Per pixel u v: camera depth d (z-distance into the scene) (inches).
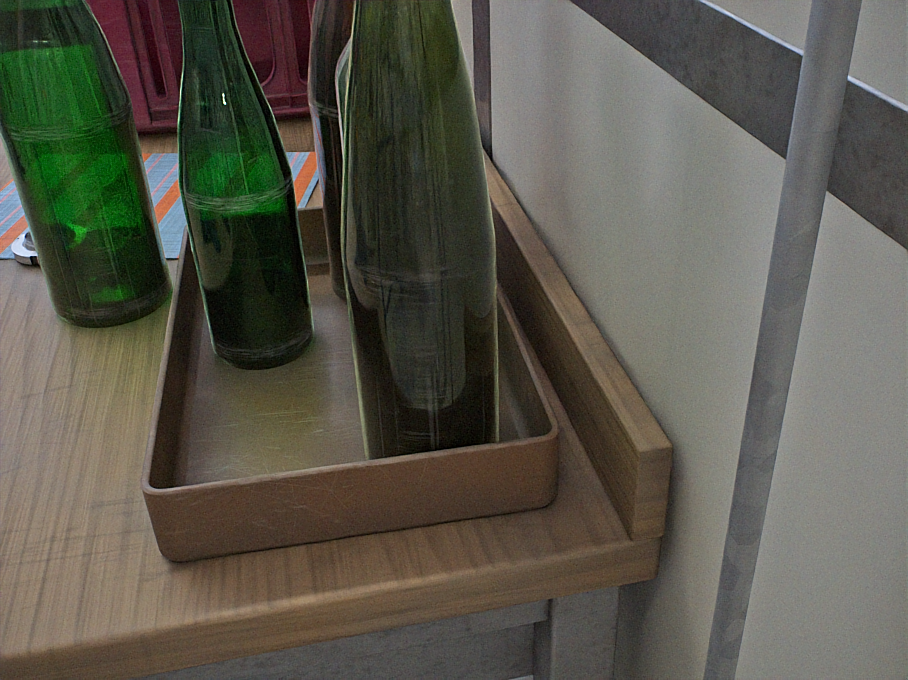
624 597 23.04
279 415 22.33
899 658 11.73
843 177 11.39
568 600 20.05
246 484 17.75
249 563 18.59
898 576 11.50
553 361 22.71
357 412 22.31
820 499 13.08
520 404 21.95
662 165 16.92
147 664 17.65
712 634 12.92
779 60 12.45
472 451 18.26
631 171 18.49
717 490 16.55
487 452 18.34
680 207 16.40
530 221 26.97
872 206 10.90
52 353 25.40
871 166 10.81
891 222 10.59
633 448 17.70
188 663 17.86
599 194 20.60
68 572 18.57
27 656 16.96
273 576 18.27
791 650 14.60
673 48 15.67
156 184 34.82
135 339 25.84
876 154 10.69
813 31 8.50
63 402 23.46
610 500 19.70
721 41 13.97
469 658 22.52
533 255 24.09
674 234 16.83
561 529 19.04
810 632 13.91
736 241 14.49
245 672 19.46
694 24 14.77
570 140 22.13
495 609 20.02
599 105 19.79
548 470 18.90
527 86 25.23
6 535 19.53
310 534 18.68
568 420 22.05
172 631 17.36
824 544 13.15
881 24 10.34
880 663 12.17
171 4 40.34
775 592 14.87
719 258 15.16
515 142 27.40
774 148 12.89
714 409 16.18
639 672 22.69
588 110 20.54
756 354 10.51
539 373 23.71
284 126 39.78
